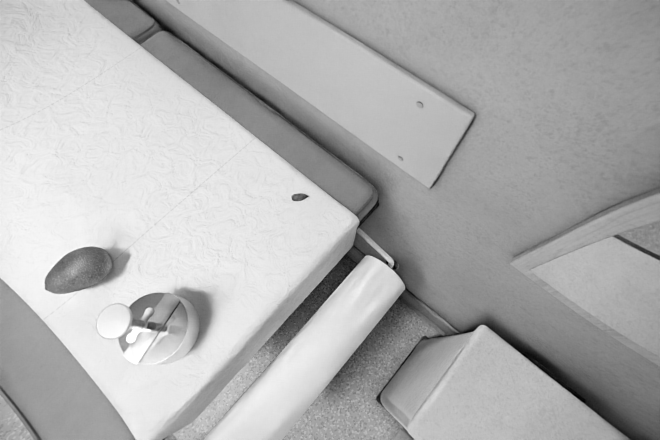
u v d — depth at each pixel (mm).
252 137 728
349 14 457
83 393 555
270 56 656
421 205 698
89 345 579
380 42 456
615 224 391
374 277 757
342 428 1132
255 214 663
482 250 663
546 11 302
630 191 370
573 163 388
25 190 688
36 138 734
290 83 679
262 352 1223
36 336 588
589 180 390
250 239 644
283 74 672
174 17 868
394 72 461
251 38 656
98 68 806
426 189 641
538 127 385
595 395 792
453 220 656
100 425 538
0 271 629
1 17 849
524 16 314
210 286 612
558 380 730
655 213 356
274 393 676
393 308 1272
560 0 292
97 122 749
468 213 605
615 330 536
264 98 851
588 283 493
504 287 709
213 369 560
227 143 724
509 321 812
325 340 710
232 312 594
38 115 756
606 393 751
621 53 293
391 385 1093
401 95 484
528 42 327
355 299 740
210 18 711
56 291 572
